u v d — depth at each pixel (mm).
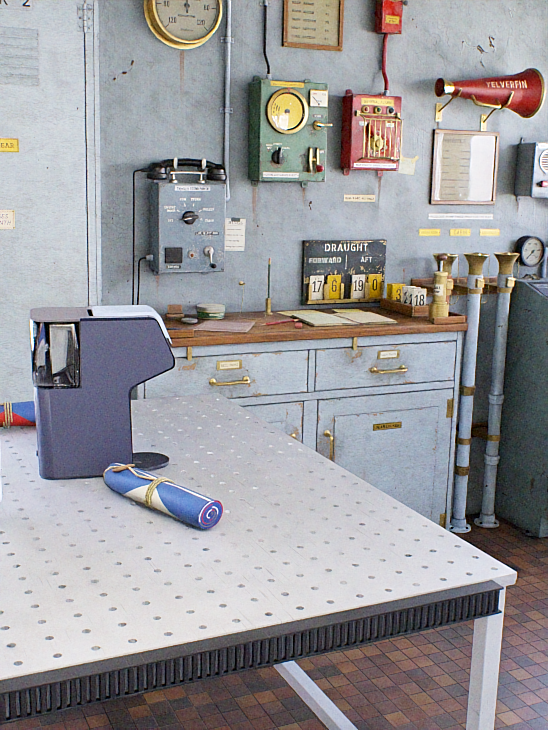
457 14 3377
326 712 2038
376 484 3124
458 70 3424
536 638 2829
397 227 3450
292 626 1292
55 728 2314
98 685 1168
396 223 3444
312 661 2669
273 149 3072
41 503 1731
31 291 2460
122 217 3022
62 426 1842
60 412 1835
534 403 3593
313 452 2090
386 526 1660
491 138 3536
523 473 3680
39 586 1388
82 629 1262
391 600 1378
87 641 1230
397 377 3079
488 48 3458
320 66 3199
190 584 1409
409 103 3368
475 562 1513
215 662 1236
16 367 2484
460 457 3622
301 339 2885
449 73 3411
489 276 3664
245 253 3223
